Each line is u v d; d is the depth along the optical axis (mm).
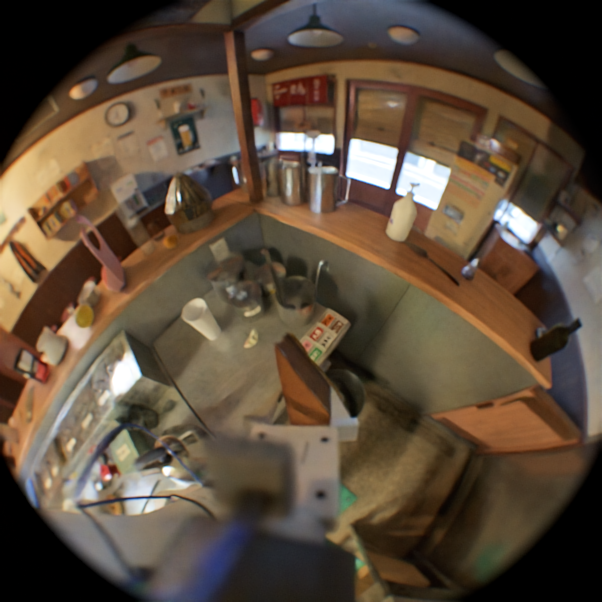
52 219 669
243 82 304
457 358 539
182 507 119
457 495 655
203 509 133
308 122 1961
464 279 459
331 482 88
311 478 93
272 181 688
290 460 53
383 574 252
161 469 283
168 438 343
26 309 653
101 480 239
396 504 740
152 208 1620
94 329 380
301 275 896
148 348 594
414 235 580
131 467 292
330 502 73
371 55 701
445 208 1441
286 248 822
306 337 619
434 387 745
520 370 331
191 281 677
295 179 598
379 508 743
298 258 816
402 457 944
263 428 147
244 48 194
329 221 614
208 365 585
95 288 442
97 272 1535
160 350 611
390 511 715
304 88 1447
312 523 58
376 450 999
